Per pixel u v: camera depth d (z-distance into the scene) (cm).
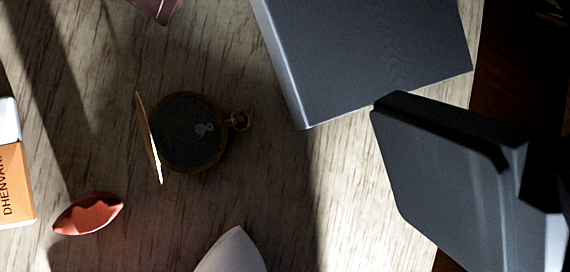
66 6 17.5
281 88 21.3
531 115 124.1
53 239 19.8
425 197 7.4
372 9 20.0
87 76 18.5
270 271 23.5
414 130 6.4
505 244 5.5
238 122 20.3
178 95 19.1
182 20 19.1
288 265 23.8
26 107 18.1
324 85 20.2
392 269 26.1
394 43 20.8
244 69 20.6
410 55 21.2
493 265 6.1
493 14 110.6
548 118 127.2
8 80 17.5
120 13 18.2
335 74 20.2
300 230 23.5
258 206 22.5
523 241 5.2
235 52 20.2
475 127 5.2
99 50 18.4
